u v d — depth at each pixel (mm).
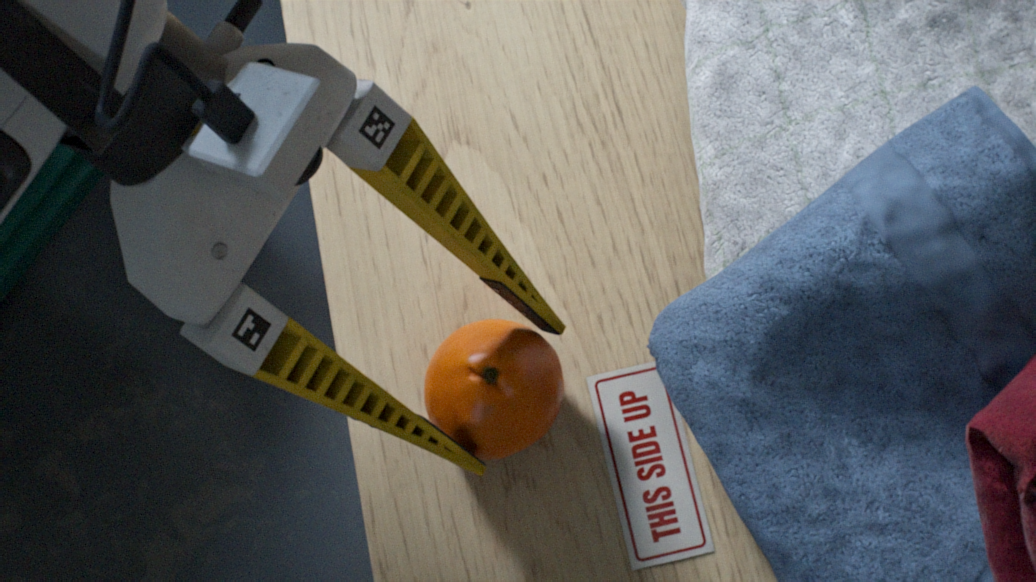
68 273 1597
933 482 656
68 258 1601
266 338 577
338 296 715
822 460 656
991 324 642
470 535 685
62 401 1561
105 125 476
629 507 687
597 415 698
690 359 653
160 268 545
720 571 680
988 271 631
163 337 1577
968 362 651
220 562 1517
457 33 748
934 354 650
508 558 682
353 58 745
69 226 1610
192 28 1667
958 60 675
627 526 684
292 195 569
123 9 482
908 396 657
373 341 709
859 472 656
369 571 1513
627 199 725
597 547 683
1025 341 648
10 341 1578
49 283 1594
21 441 1551
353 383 606
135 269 558
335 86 574
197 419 1555
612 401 699
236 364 573
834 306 640
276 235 1604
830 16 686
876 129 674
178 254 544
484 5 752
